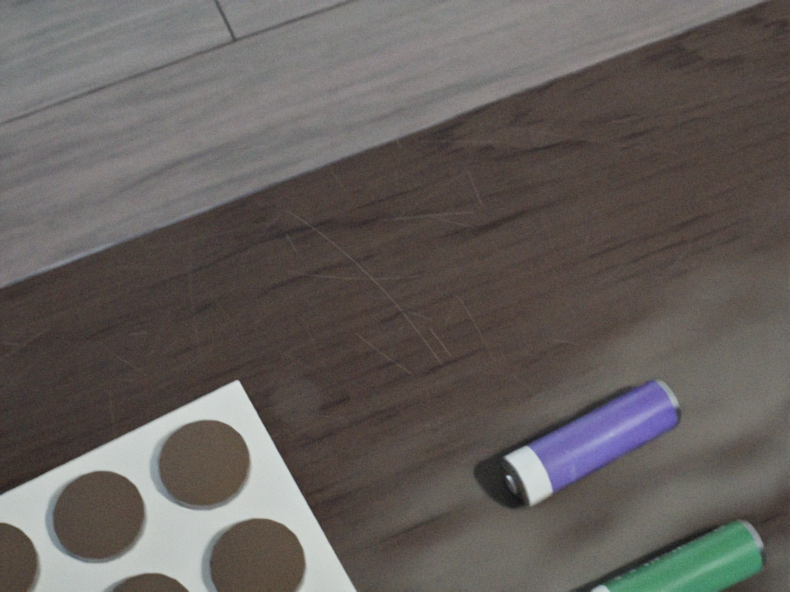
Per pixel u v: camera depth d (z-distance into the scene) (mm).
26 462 370
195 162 1403
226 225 413
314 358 388
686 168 425
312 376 385
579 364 387
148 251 408
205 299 399
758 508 363
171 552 355
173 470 363
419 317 396
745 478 367
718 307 397
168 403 380
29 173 1396
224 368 386
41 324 394
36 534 357
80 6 1522
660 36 1496
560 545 357
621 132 432
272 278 403
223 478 362
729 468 369
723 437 374
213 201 1377
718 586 341
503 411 379
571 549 357
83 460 369
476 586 351
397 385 384
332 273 404
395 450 373
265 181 1390
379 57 1479
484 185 421
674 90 442
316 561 354
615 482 367
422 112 1438
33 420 377
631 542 358
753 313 396
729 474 368
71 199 1378
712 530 359
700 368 386
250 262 406
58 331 393
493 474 369
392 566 354
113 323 394
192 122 1431
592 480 368
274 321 395
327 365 387
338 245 409
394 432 376
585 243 409
